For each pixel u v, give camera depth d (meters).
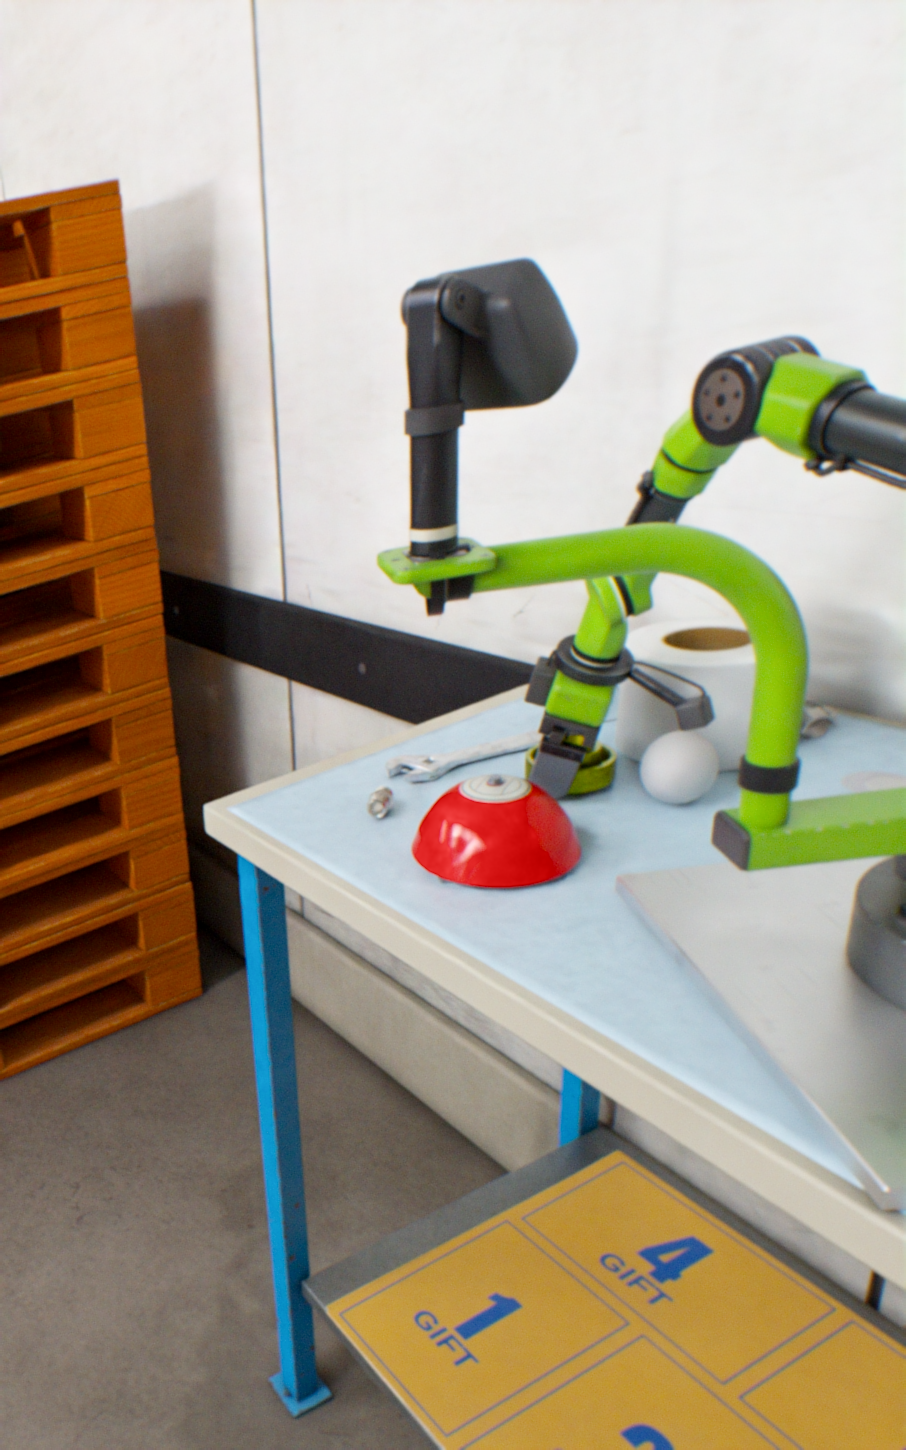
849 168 1.012
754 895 0.850
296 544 1.999
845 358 1.061
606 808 1.049
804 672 0.618
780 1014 0.727
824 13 0.996
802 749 1.076
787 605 0.606
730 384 0.789
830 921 0.803
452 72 1.397
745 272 1.127
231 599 2.218
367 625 1.841
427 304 0.590
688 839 0.971
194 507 2.310
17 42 2.483
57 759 2.327
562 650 1.030
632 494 1.321
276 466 1.996
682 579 1.290
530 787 0.976
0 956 2.272
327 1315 1.427
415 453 0.625
